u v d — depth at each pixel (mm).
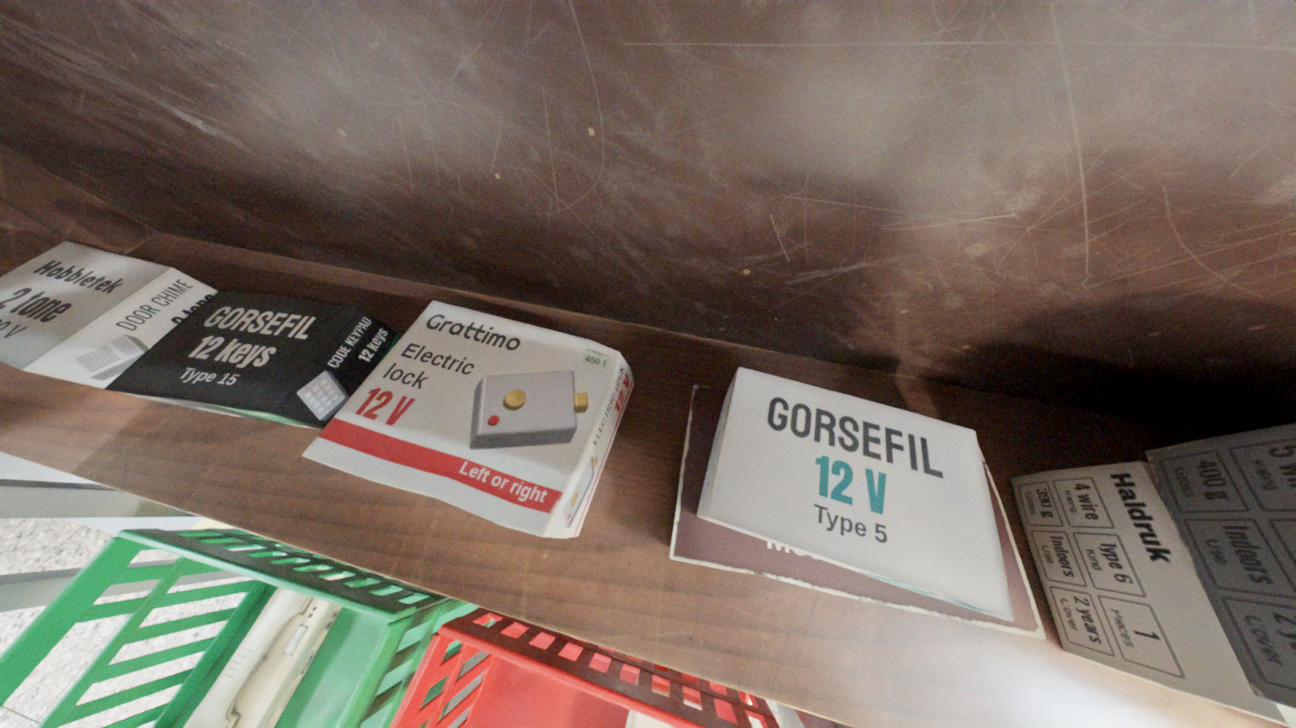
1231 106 94
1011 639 177
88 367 225
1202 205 116
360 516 209
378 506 212
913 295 184
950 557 120
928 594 129
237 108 178
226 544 355
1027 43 92
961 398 250
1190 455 145
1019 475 221
